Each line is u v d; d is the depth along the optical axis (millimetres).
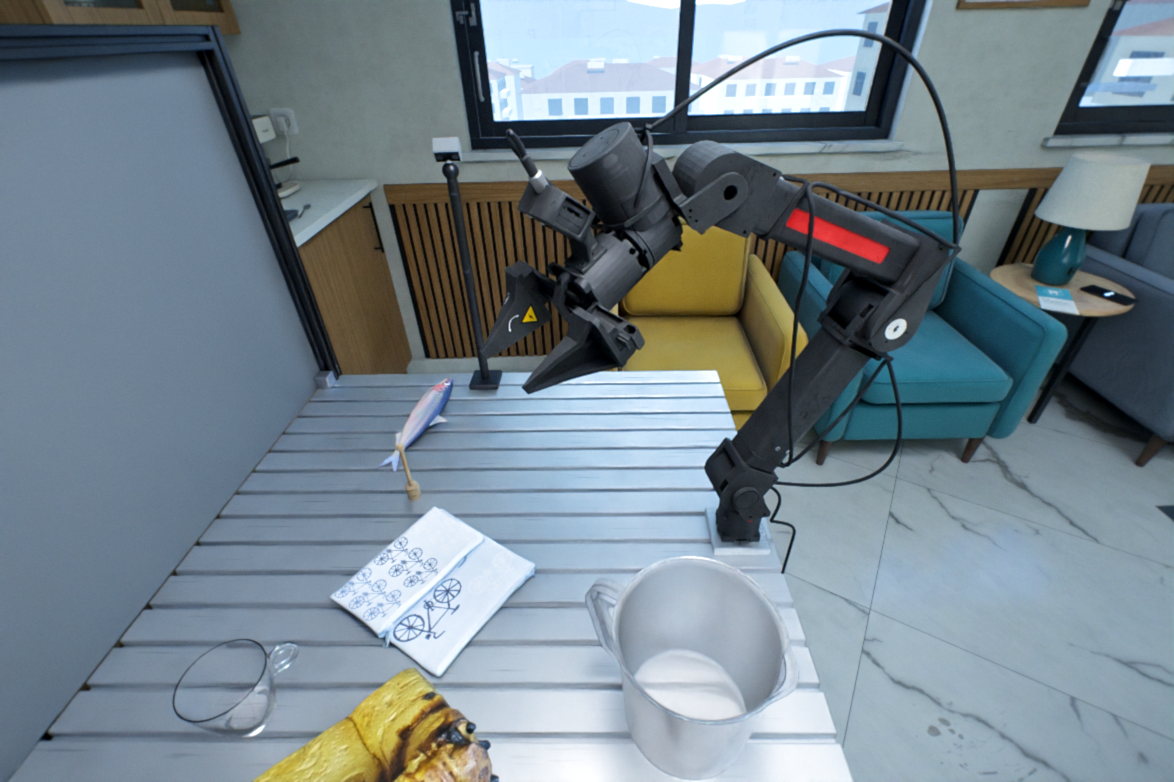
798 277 1960
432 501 827
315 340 1071
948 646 1368
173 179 736
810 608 1465
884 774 1138
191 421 763
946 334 1847
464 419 1000
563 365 434
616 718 561
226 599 690
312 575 720
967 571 1553
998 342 1729
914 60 426
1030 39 1783
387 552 725
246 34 1736
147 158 694
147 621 666
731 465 671
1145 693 1263
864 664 1334
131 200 670
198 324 778
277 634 648
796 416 614
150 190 698
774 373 1626
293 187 1808
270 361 944
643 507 808
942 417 1748
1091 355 2007
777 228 470
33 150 556
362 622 659
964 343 1791
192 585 709
